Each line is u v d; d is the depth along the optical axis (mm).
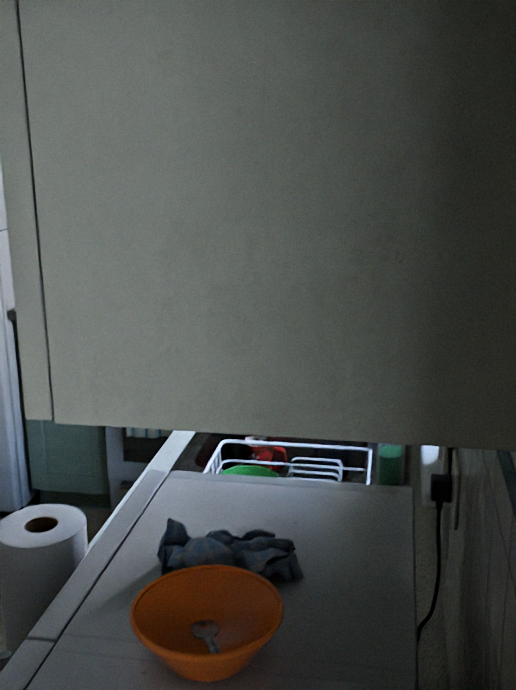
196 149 420
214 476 1018
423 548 1370
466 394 430
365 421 444
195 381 456
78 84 421
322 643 692
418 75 391
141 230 437
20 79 428
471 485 911
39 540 955
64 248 448
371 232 415
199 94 412
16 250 455
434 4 381
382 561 819
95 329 458
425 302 420
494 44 381
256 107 408
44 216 445
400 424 441
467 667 885
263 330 440
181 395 460
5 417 3220
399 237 413
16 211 449
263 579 707
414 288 419
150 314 449
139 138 423
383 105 397
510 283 410
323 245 421
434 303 419
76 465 3334
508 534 616
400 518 907
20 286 461
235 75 406
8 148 440
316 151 409
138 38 410
